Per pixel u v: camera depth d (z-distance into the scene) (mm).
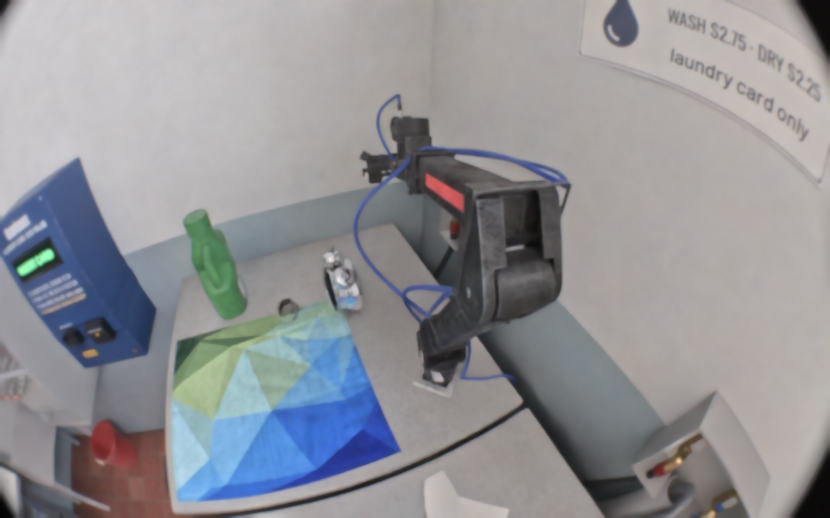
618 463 387
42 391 317
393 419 474
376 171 575
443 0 557
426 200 992
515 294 220
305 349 584
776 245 122
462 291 258
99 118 381
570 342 514
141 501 722
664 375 306
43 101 220
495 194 210
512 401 496
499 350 780
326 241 884
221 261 598
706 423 177
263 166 704
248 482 349
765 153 115
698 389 240
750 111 116
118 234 571
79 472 598
